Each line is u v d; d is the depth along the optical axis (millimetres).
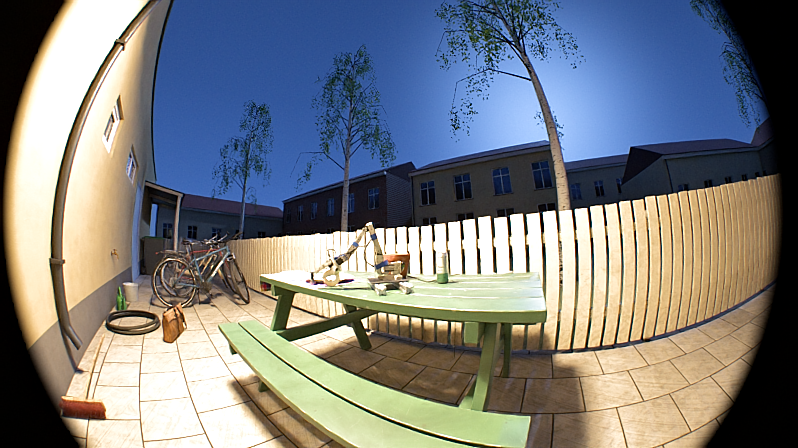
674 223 712
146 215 4239
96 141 623
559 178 3292
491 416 383
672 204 732
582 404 565
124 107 1028
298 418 754
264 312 2579
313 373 651
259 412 722
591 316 1067
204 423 475
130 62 732
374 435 360
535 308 458
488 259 1572
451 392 1023
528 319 452
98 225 874
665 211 775
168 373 699
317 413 429
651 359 530
